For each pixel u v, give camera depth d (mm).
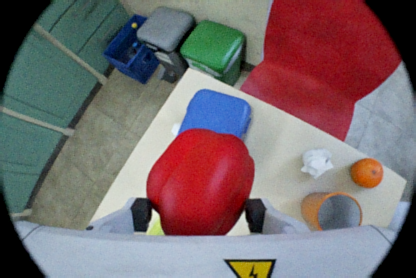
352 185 360
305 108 709
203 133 135
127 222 107
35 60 889
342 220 311
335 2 450
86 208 1243
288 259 65
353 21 459
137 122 1318
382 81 519
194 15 1012
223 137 128
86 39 1096
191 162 117
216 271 61
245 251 70
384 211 335
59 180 1331
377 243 68
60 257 59
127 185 442
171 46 954
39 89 997
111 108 1383
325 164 345
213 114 365
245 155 130
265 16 767
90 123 1389
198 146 125
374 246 67
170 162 124
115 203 437
